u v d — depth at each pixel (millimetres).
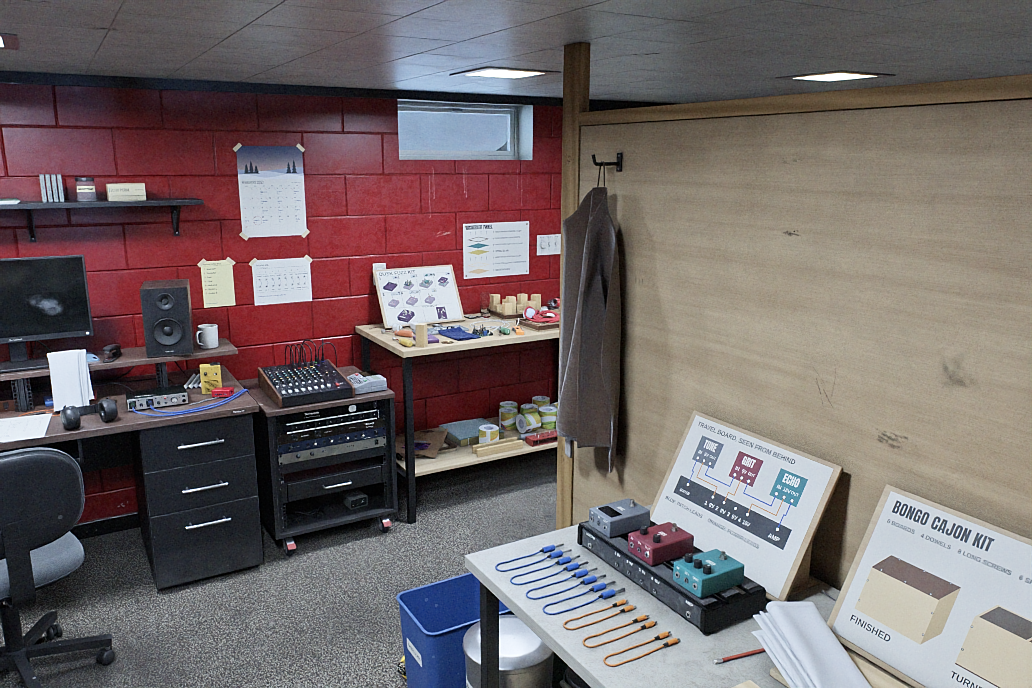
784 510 1742
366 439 3539
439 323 4143
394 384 4280
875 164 1564
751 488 1829
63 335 3175
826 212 1675
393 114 3981
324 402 3397
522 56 2670
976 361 1434
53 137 3272
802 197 1723
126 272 3510
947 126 1432
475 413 4578
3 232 3250
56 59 2781
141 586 3227
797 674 1371
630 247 2254
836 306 1679
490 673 1928
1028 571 1340
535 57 2697
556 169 4529
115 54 2644
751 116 1820
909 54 2595
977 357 1432
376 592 3186
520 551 1905
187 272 3638
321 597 3149
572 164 2442
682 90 3950
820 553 1790
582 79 2366
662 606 1672
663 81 3500
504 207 4407
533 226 4526
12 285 3052
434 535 3671
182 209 3575
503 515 3879
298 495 3425
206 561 3217
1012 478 1403
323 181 3870
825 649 1422
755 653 1508
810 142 1689
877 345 1605
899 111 1508
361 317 4109
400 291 4093
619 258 2304
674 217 2082
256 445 3537
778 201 1781
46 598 3137
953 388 1478
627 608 1649
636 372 2295
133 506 3722
